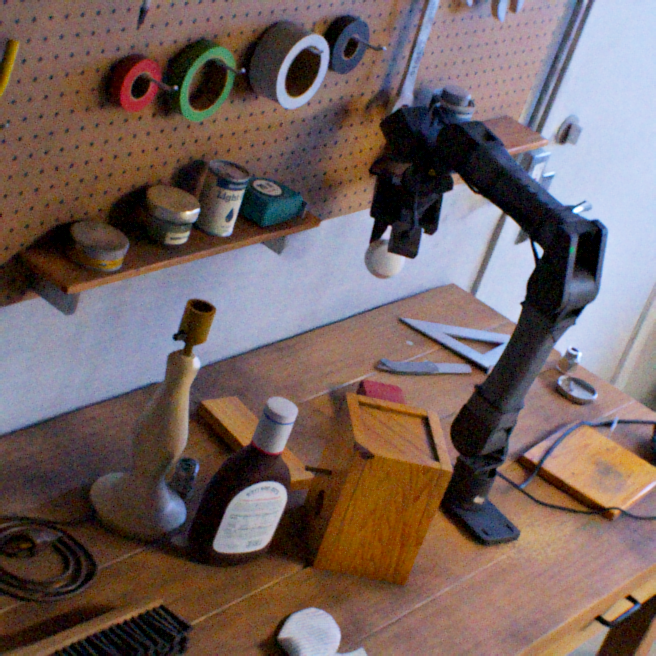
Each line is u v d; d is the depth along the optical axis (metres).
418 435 2.389
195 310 2.215
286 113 2.513
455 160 2.506
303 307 2.905
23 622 2.117
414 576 2.441
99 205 2.292
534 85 3.119
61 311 2.242
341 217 2.843
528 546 2.591
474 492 2.590
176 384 2.262
